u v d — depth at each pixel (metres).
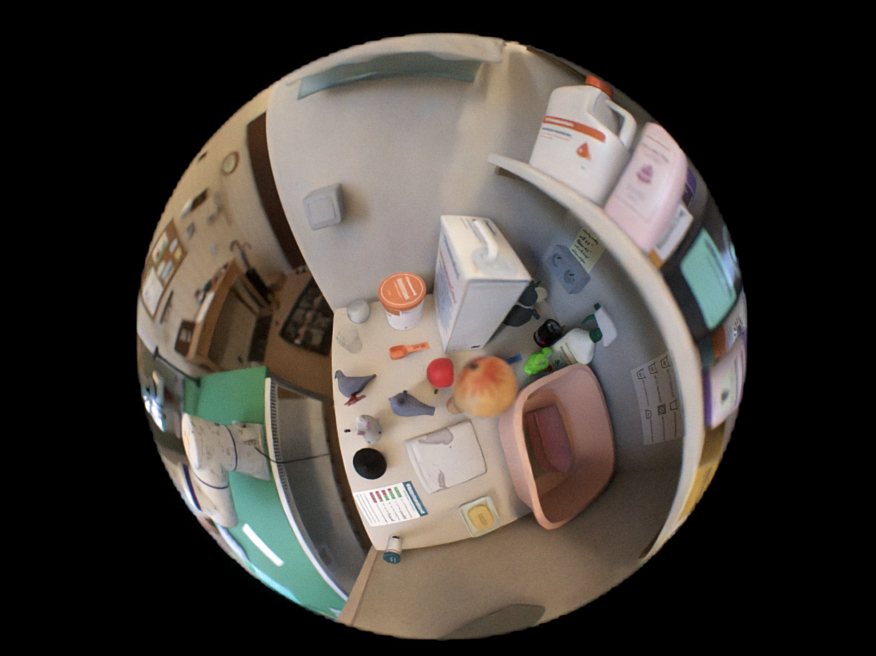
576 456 0.357
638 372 0.243
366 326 0.484
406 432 0.374
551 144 0.128
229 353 0.844
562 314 0.495
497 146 0.201
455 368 0.459
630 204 0.079
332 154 0.156
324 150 0.141
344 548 0.446
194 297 0.377
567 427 0.401
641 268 0.075
